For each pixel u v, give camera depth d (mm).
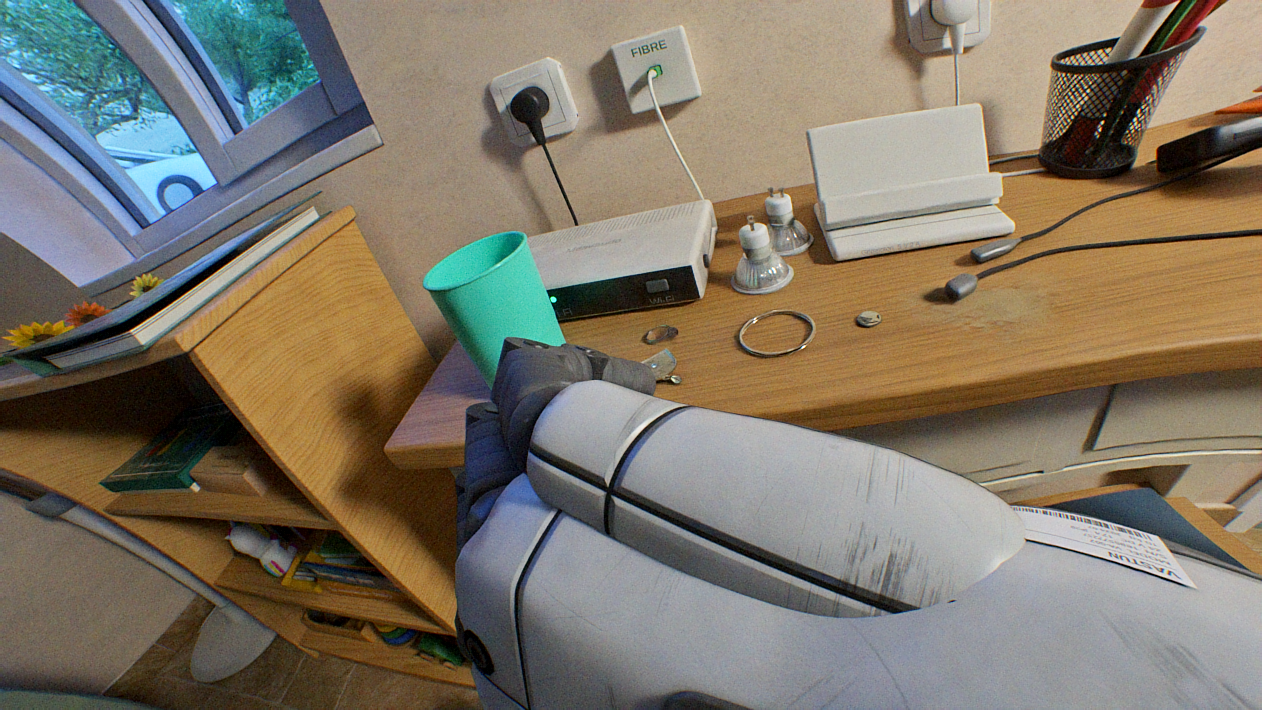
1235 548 584
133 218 885
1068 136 358
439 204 619
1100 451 293
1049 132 406
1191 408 257
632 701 53
